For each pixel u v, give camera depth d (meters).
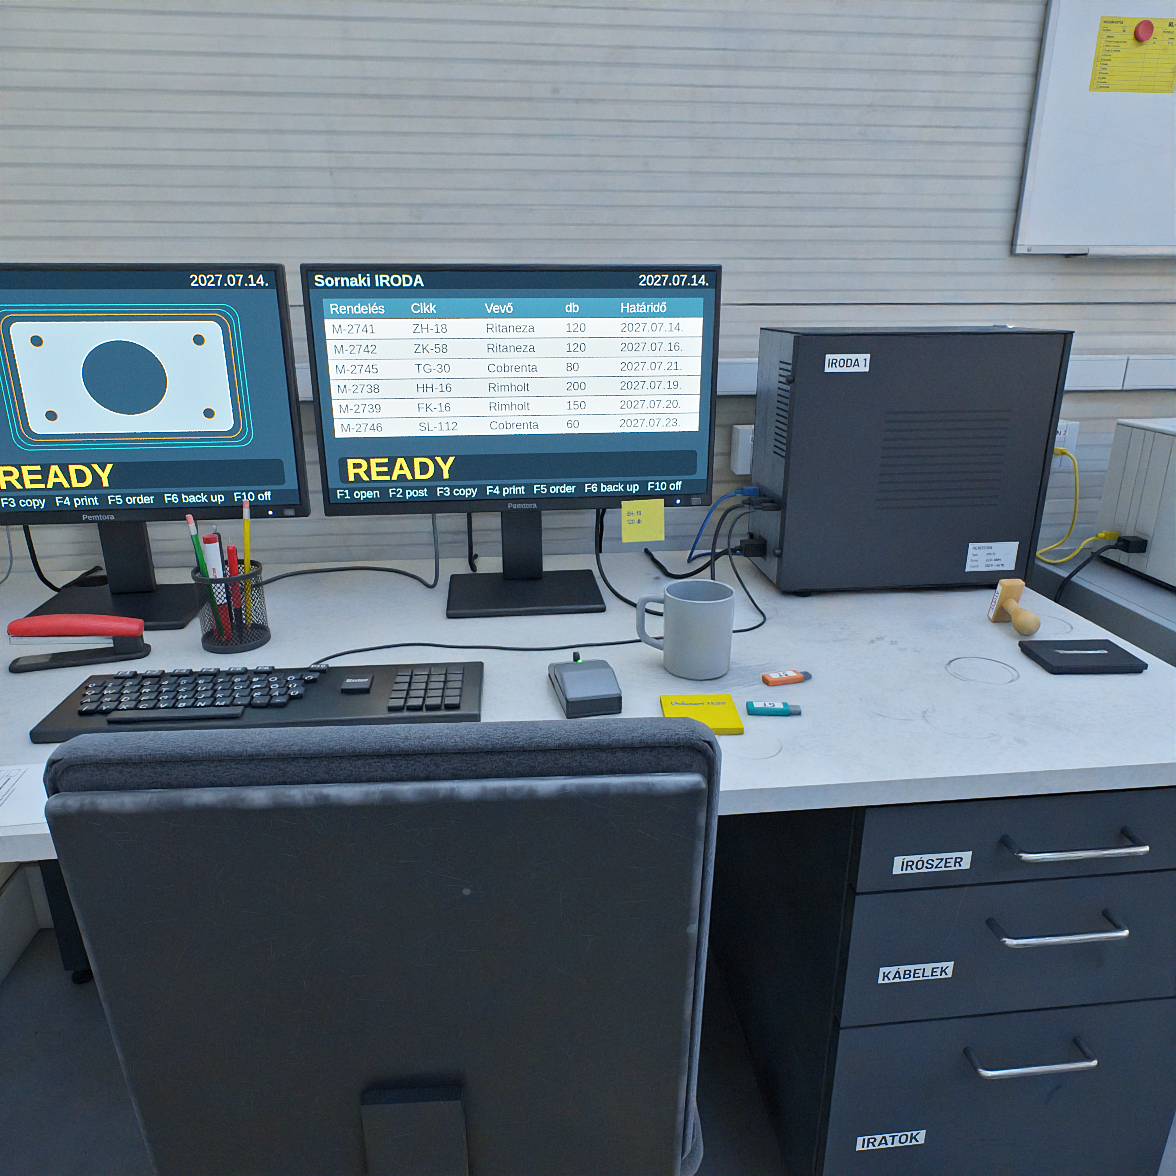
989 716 0.908
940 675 1.005
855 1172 0.991
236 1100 0.618
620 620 1.175
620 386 1.171
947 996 0.921
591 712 0.908
